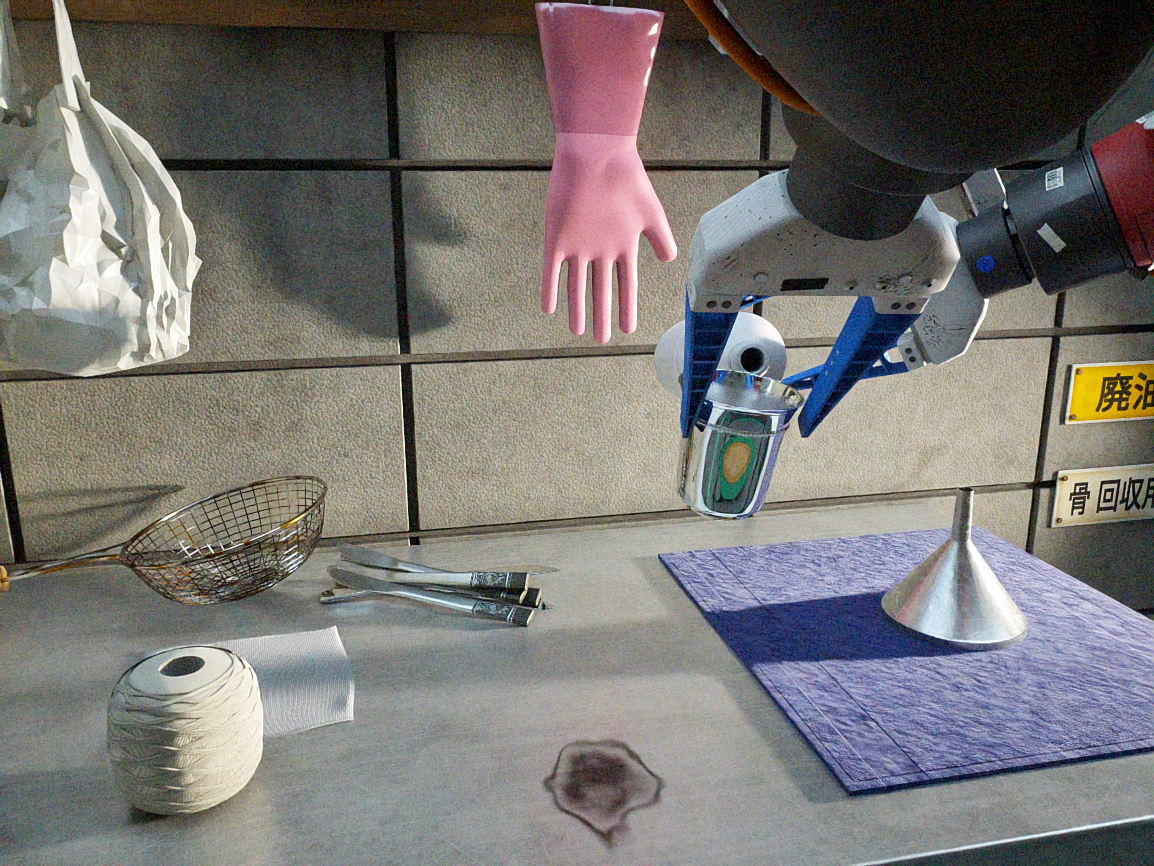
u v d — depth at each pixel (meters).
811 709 0.678
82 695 0.710
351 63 0.903
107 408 0.932
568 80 0.882
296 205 0.924
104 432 0.937
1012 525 1.204
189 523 0.978
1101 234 0.558
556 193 0.902
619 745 0.641
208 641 0.794
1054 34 0.161
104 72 0.860
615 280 1.012
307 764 0.623
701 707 0.688
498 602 0.860
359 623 0.825
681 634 0.801
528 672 0.740
